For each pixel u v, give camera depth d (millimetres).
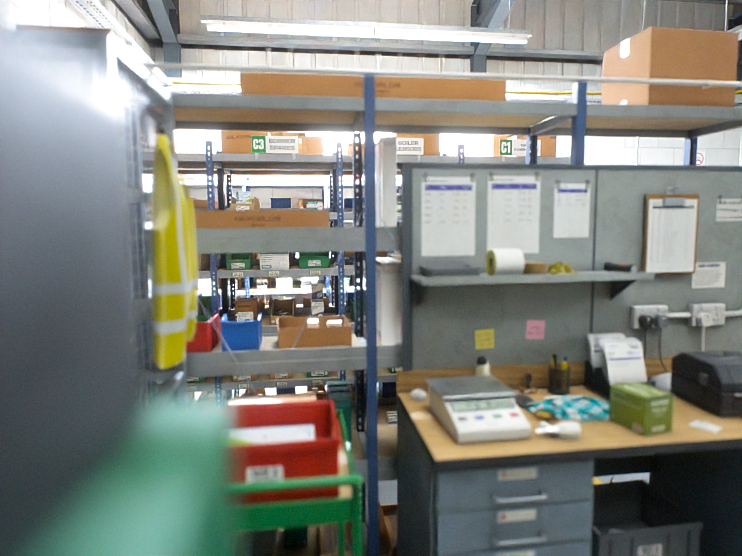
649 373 2087
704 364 1728
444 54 5891
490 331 1972
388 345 1954
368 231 1897
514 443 1491
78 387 194
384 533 2257
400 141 3370
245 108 1800
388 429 2390
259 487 1171
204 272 3284
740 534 1701
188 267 1469
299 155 3294
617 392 1619
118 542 175
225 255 3689
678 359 1857
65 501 182
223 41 5433
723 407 1660
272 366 1898
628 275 1815
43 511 166
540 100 5847
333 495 1331
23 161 159
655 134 2477
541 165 1933
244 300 3608
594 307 2023
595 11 6088
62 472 180
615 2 6111
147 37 5300
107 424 222
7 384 148
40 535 165
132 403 254
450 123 2273
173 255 1415
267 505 1271
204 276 3287
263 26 4490
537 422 1647
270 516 1274
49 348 173
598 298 2022
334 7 5689
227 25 4448
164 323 1416
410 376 1947
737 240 2082
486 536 1457
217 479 265
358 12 5723
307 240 1870
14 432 151
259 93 1912
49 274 174
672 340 2086
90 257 208
